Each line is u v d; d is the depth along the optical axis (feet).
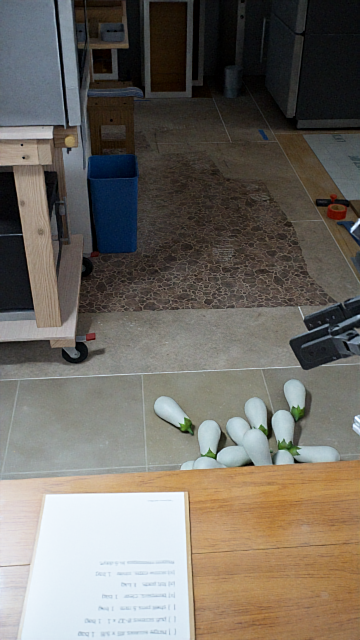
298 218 11.465
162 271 9.910
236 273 9.889
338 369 8.040
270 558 3.016
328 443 7.008
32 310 7.772
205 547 3.060
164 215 11.487
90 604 2.806
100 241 10.188
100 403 7.482
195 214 11.535
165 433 7.101
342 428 7.198
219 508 3.246
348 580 2.928
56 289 7.396
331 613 2.798
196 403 7.502
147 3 15.845
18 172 6.534
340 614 2.794
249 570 2.963
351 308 1.929
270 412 7.394
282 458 6.503
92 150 10.624
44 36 5.782
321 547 3.068
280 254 10.388
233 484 3.373
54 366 8.020
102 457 6.803
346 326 1.741
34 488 3.336
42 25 5.727
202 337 8.549
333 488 3.360
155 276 9.788
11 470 6.643
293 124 15.620
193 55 18.654
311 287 9.587
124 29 9.531
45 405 7.443
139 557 2.999
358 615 2.792
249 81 18.670
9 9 5.630
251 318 8.921
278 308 9.130
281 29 15.104
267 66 16.743
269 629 2.736
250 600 2.843
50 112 6.183
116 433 7.092
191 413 7.365
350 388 7.751
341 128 15.425
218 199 12.063
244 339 8.524
